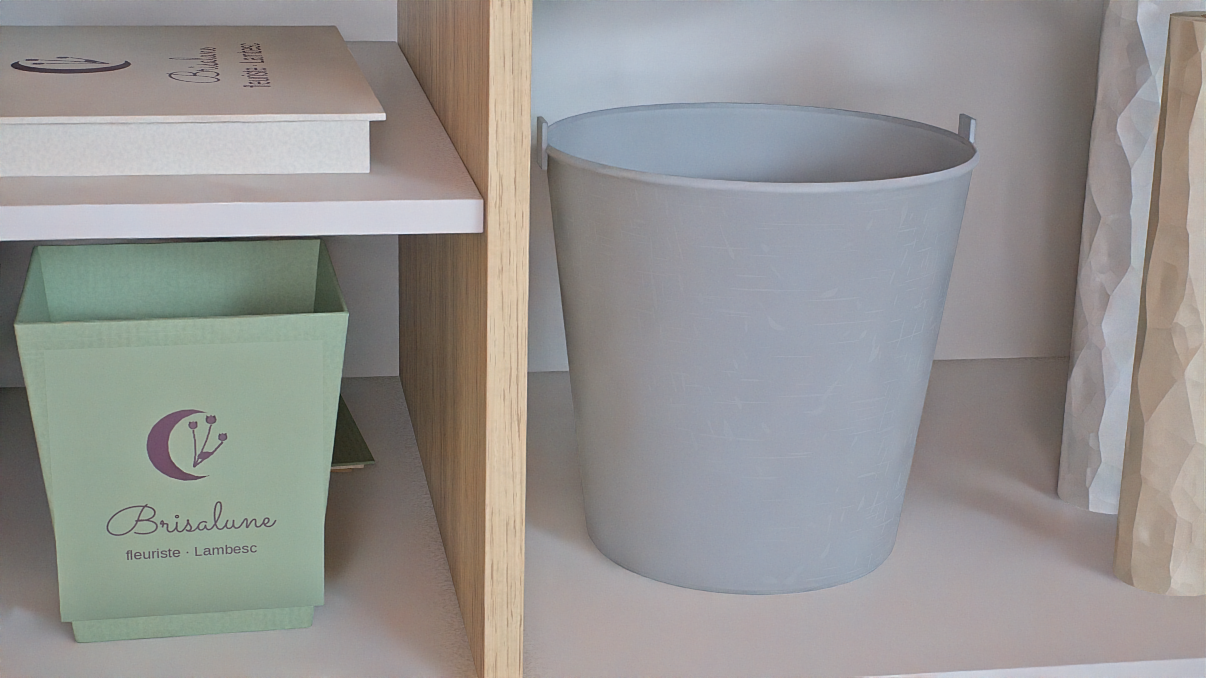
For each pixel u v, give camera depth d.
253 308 1.271
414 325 1.492
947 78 1.675
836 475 1.219
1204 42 1.168
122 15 1.542
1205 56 1.169
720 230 1.147
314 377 1.117
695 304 1.170
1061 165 1.715
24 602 1.205
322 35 1.356
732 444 1.199
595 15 1.607
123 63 1.214
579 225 1.209
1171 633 1.203
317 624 1.184
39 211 0.989
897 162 1.351
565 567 1.277
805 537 1.229
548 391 1.630
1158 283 1.219
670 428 1.208
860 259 1.163
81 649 1.144
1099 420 1.379
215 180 1.055
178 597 1.152
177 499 1.128
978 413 1.602
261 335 1.101
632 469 1.237
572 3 1.601
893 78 1.667
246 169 1.071
